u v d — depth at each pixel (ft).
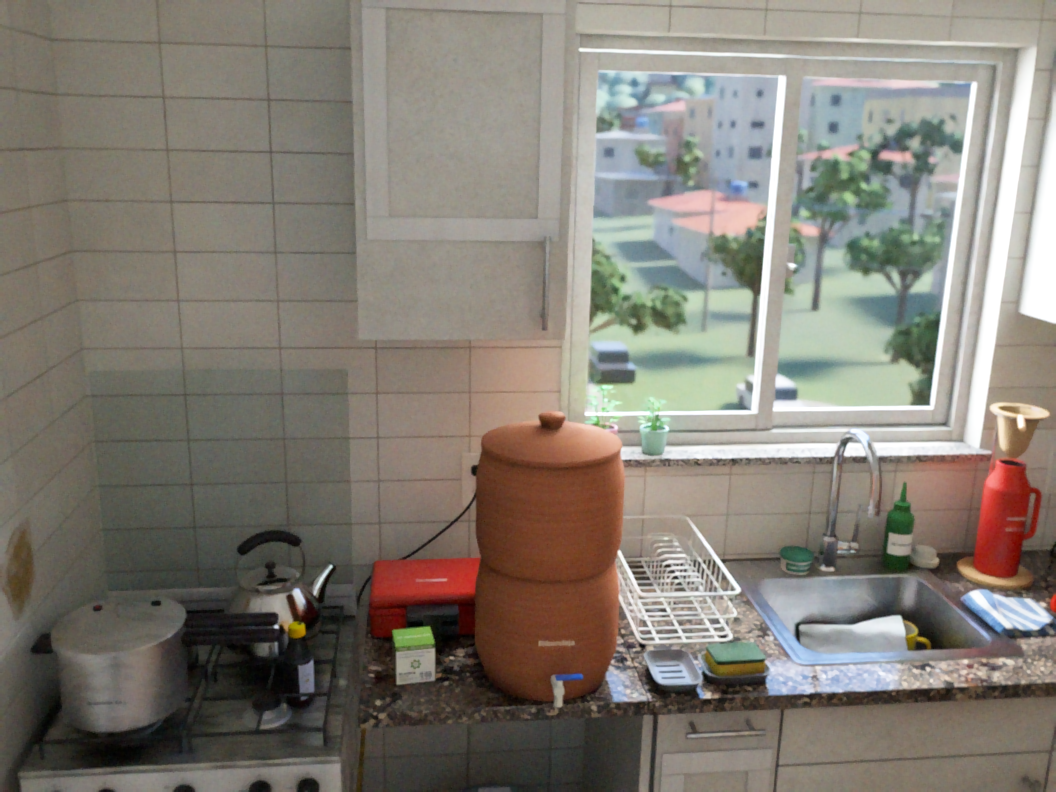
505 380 7.027
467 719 5.548
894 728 6.047
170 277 6.582
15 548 5.497
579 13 6.439
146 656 5.351
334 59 6.344
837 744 6.031
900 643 6.971
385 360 6.892
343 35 6.312
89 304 6.568
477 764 7.821
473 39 5.417
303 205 6.558
